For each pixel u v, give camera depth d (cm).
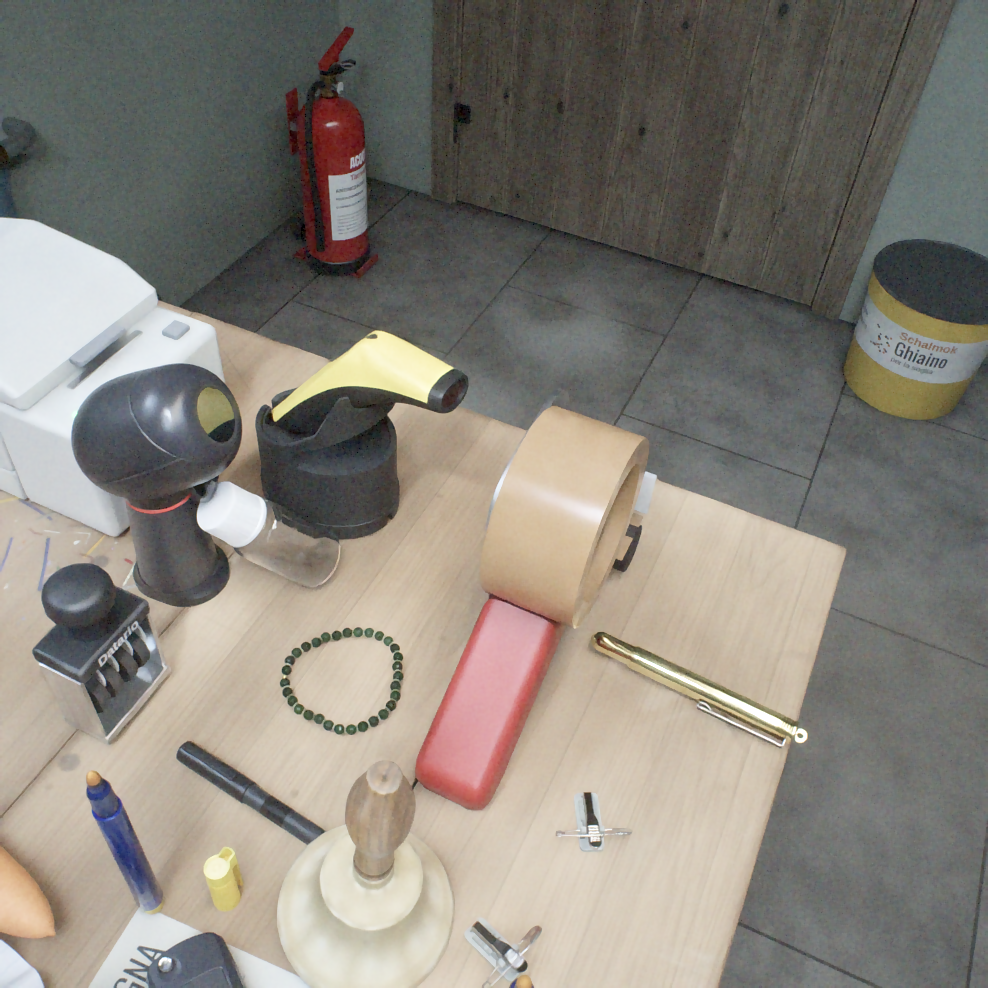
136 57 180.6
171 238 208.2
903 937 131.4
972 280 196.3
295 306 221.3
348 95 249.4
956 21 181.1
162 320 62.7
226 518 52.8
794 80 200.8
